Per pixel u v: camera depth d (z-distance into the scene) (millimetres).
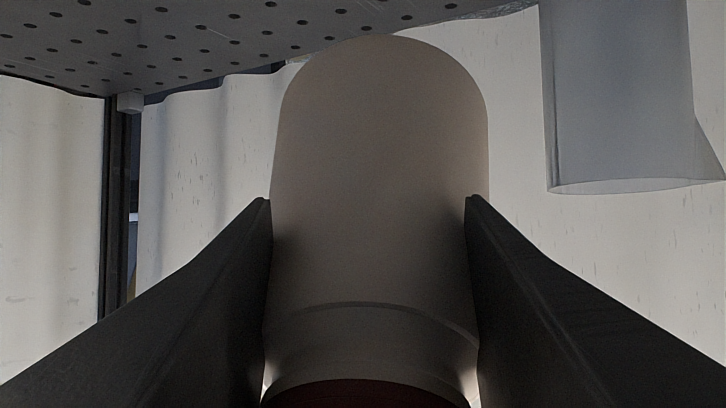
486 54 573
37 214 761
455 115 128
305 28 596
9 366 720
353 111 121
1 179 726
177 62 695
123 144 836
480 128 137
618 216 489
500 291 81
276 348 95
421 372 86
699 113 470
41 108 776
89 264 824
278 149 134
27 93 758
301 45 644
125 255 822
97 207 836
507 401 80
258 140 738
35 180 762
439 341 91
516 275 75
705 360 56
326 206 104
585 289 70
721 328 447
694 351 58
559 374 60
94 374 55
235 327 80
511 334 77
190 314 66
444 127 122
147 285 855
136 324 64
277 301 95
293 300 93
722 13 456
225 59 687
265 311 97
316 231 100
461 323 92
